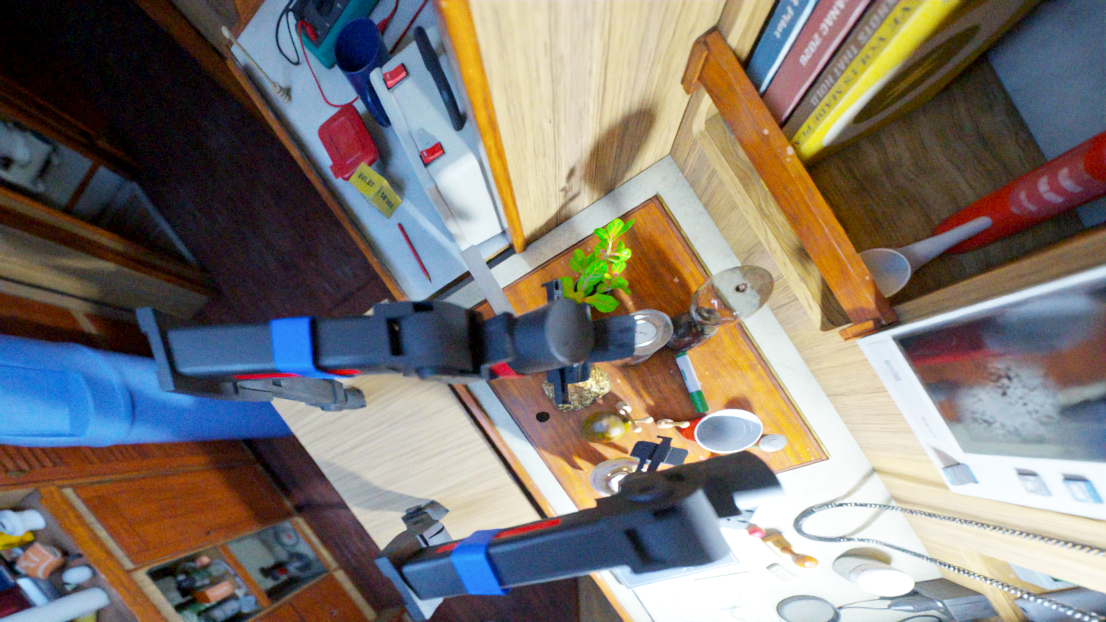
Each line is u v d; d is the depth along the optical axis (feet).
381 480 2.409
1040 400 0.794
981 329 0.811
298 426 2.492
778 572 1.745
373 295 4.722
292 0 1.700
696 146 1.304
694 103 1.199
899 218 1.189
